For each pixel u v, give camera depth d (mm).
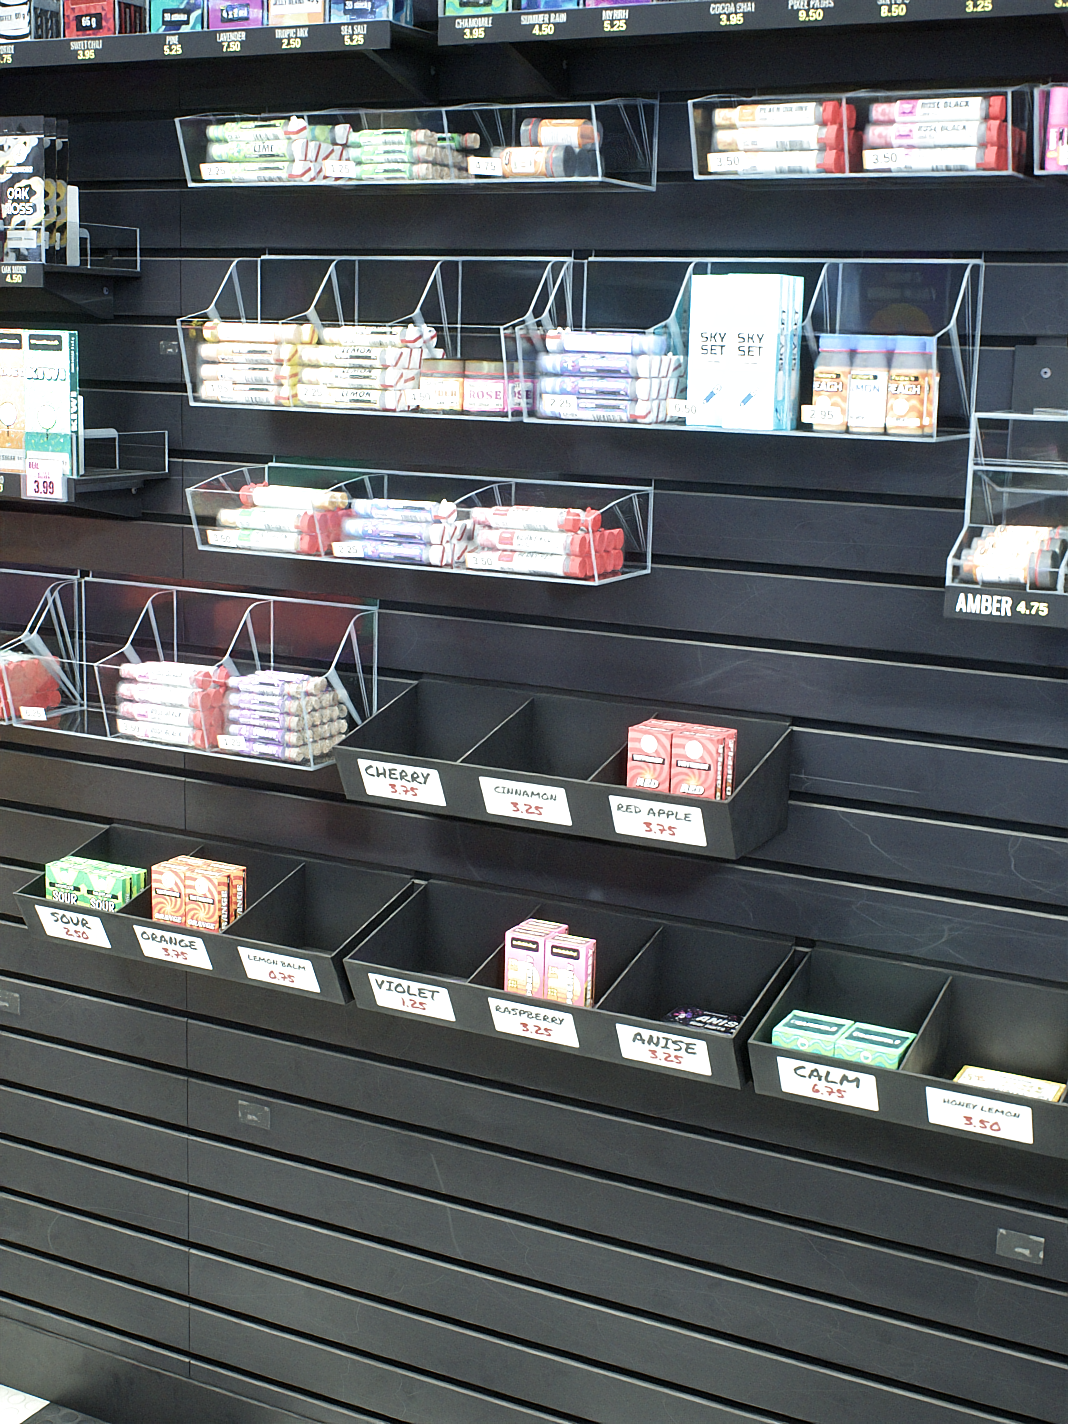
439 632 2088
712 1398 2098
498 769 1884
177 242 2168
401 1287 2252
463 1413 2239
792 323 1765
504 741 1993
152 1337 2450
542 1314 2166
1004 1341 1930
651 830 1838
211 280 2155
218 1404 2410
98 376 2250
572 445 1979
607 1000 1902
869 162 1659
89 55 1977
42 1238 2514
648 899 2020
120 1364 2478
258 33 1879
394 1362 2295
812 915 1937
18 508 2359
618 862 2030
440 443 2051
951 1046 1887
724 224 1866
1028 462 1761
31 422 2095
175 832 2311
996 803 1831
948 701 1837
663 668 1971
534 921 1989
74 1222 2483
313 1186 2290
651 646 1973
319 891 2214
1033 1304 1892
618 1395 2135
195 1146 2366
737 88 1844
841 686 1884
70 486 2078
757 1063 1815
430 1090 2189
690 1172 2048
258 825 2244
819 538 1871
